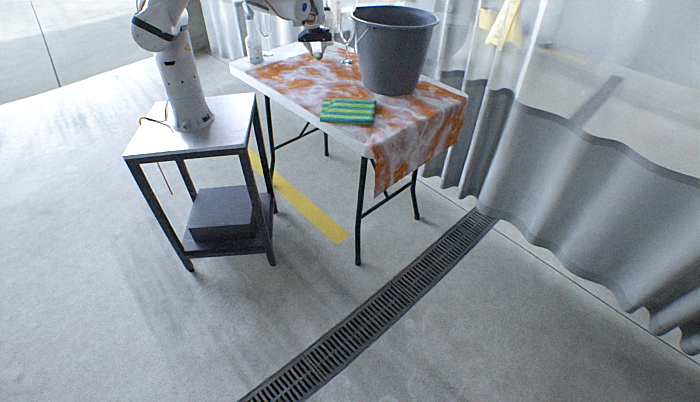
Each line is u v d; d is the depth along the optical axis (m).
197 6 3.453
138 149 1.039
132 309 1.343
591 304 1.371
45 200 1.836
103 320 1.295
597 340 1.246
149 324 1.298
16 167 2.084
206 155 1.067
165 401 1.080
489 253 1.597
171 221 1.732
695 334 1.097
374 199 1.871
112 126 2.470
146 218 1.744
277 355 1.233
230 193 1.535
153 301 1.379
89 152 2.209
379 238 1.669
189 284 1.452
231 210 1.456
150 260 1.540
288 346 1.262
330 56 1.501
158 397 1.088
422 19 1.166
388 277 1.503
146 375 1.142
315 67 1.404
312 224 1.733
